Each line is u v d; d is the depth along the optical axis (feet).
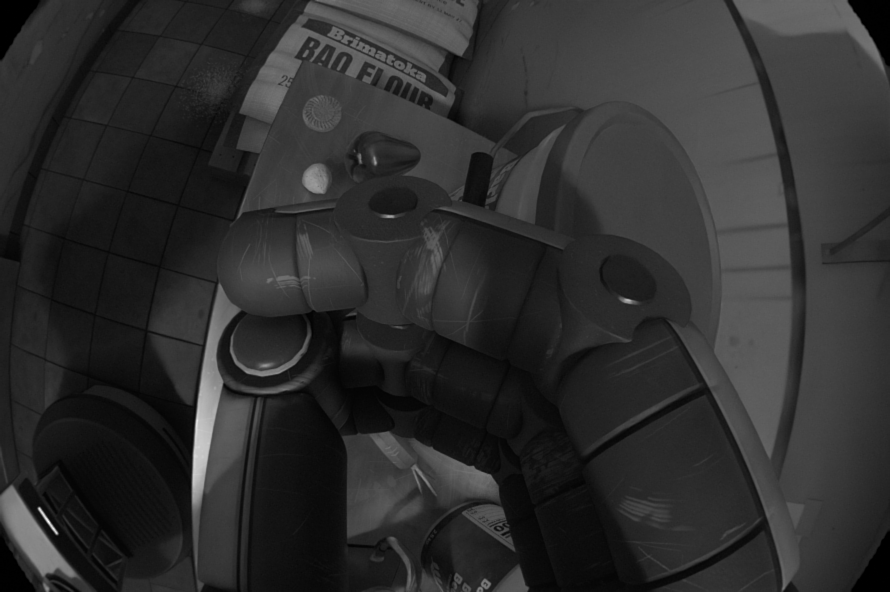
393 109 1.414
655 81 1.777
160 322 3.180
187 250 3.340
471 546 1.265
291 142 1.217
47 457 1.674
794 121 1.006
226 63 3.415
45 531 0.708
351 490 1.305
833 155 0.834
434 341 0.274
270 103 2.670
